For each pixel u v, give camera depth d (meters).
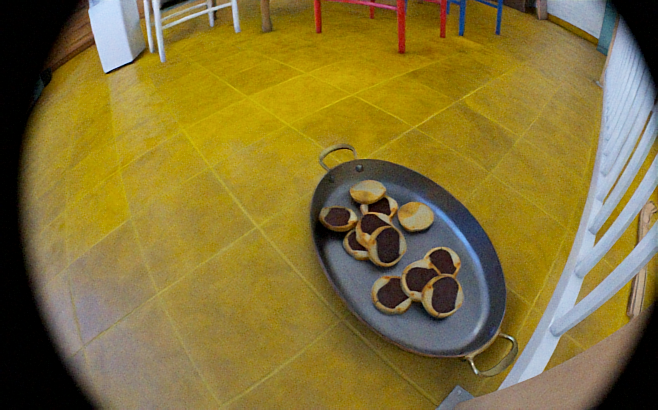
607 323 0.305
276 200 0.503
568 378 0.099
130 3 1.052
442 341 0.335
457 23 1.416
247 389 0.293
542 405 0.102
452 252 0.416
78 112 0.872
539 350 0.211
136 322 0.335
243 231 0.459
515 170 0.555
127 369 0.280
